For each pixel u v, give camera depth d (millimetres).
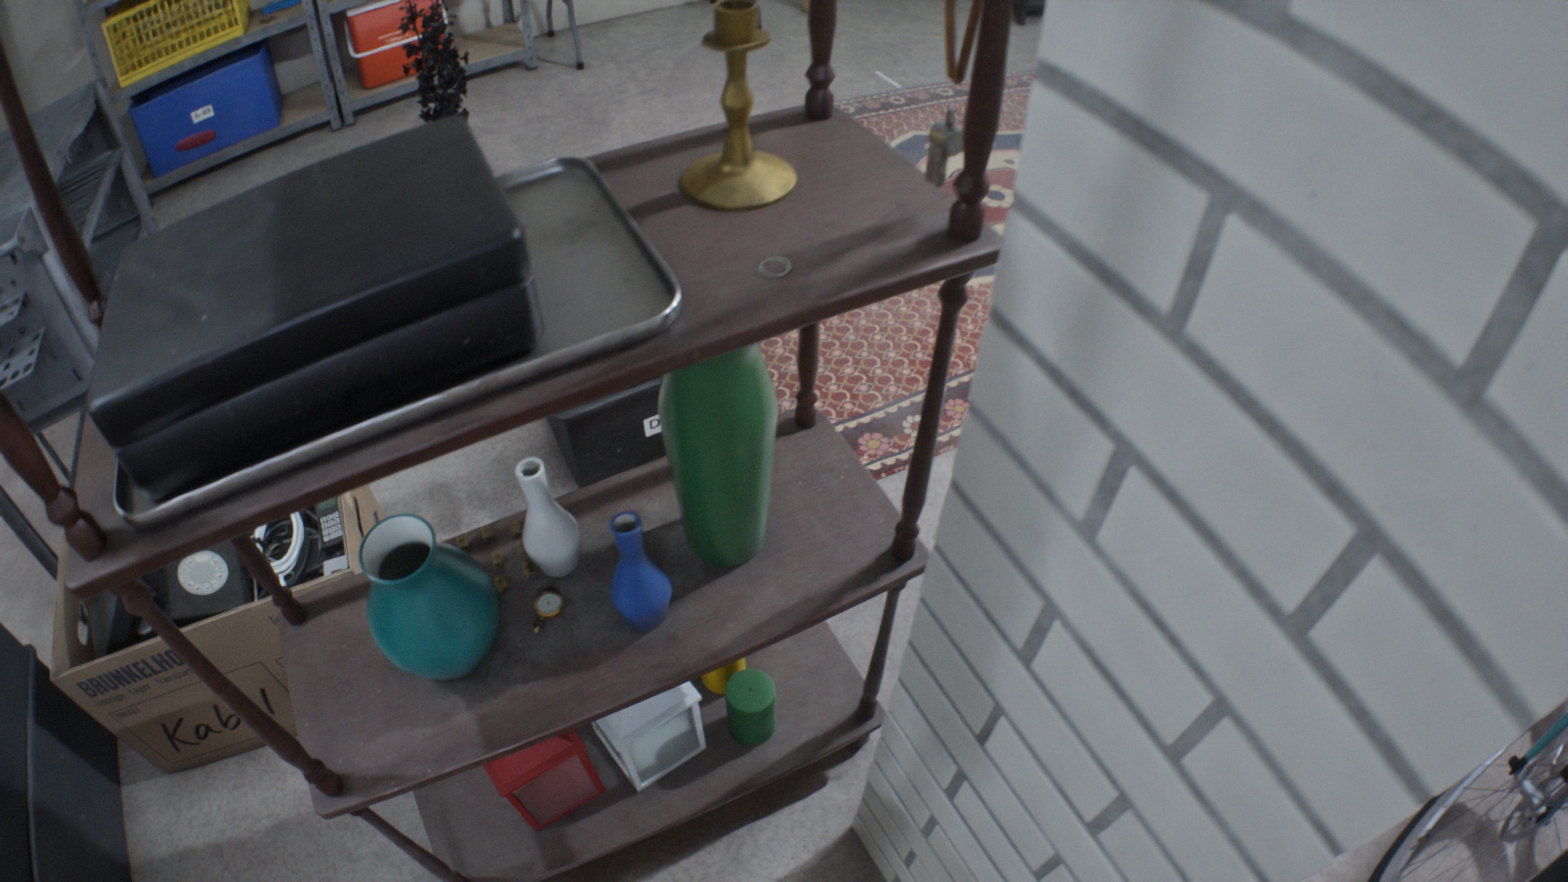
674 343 515
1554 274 170
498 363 499
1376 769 288
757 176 627
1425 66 189
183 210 2464
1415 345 234
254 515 421
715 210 617
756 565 883
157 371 370
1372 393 256
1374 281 242
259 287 417
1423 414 236
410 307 437
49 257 908
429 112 1834
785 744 1169
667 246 585
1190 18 272
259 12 2512
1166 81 298
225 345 385
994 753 658
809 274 564
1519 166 171
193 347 382
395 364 455
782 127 712
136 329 395
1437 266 215
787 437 1006
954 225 591
